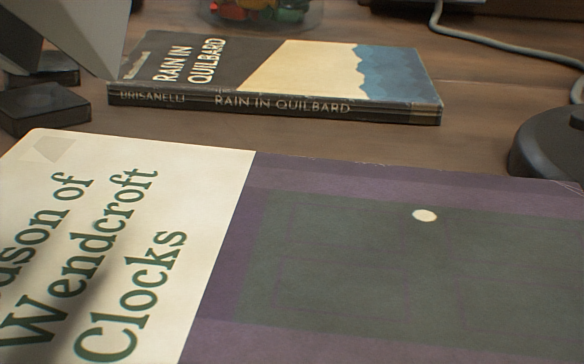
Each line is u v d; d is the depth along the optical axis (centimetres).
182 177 22.7
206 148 24.8
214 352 15.3
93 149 24.1
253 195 22.0
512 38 55.1
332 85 37.5
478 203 22.4
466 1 56.4
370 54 43.3
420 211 21.7
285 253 19.1
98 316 16.2
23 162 22.9
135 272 17.8
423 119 36.3
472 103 40.3
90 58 13.0
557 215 22.0
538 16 61.5
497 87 43.4
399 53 43.9
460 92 42.0
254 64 40.0
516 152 31.0
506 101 41.1
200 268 18.2
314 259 18.9
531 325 16.9
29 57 14.2
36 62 14.5
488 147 34.5
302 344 15.7
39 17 11.2
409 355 15.6
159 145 24.8
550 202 22.8
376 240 20.0
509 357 15.8
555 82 45.2
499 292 18.1
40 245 18.6
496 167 32.4
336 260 19.0
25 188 21.4
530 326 16.9
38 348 15.1
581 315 17.4
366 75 39.5
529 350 16.1
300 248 19.4
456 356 15.7
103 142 24.7
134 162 23.5
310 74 39.0
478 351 15.9
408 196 22.6
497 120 38.1
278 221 20.6
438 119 36.3
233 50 42.2
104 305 16.5
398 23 57.1
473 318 17.0
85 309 16.4
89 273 17.7
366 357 15.5
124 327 15.9
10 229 19.3
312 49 43.5
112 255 18.5
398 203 22.1
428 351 15.8
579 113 32.6
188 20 53.4
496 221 21.5
